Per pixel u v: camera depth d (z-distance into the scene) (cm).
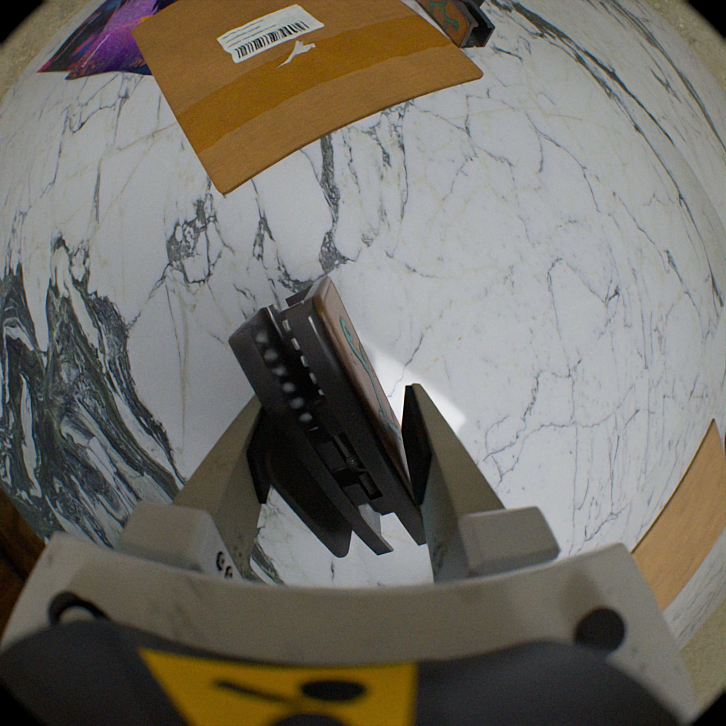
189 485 5.6
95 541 20.4
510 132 18.7
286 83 16.9
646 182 19.6
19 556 109.8
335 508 9.5
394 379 20.2
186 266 18.6
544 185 19.3
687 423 22.7
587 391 21.2
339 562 21.5
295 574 21.5
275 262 19.0
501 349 20.4
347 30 16.5
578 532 22.8
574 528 22.7
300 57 16.5
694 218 20.3
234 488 6.2
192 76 16.2
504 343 20.4
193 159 17.7
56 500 19.7
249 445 7.4
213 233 18.5
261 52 16.3
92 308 18.4
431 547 6.8
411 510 9.7
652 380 21.6
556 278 20.1
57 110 15.2
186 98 16.5
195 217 18.3
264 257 18.9
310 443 8.6
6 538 107.8
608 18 16.5
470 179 19.0
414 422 8.4
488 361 20.4
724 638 23.8
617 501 22.8
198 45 15.6
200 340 19.2
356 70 17.1
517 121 18.6
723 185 20.1
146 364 19.1
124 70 15.4
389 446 8.5
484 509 5.3
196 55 15.8
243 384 19.7
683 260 20.6
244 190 18.3
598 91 18.3
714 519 25.3
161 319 18.9
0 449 18.7
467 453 6.9
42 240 17.2
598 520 22.8
